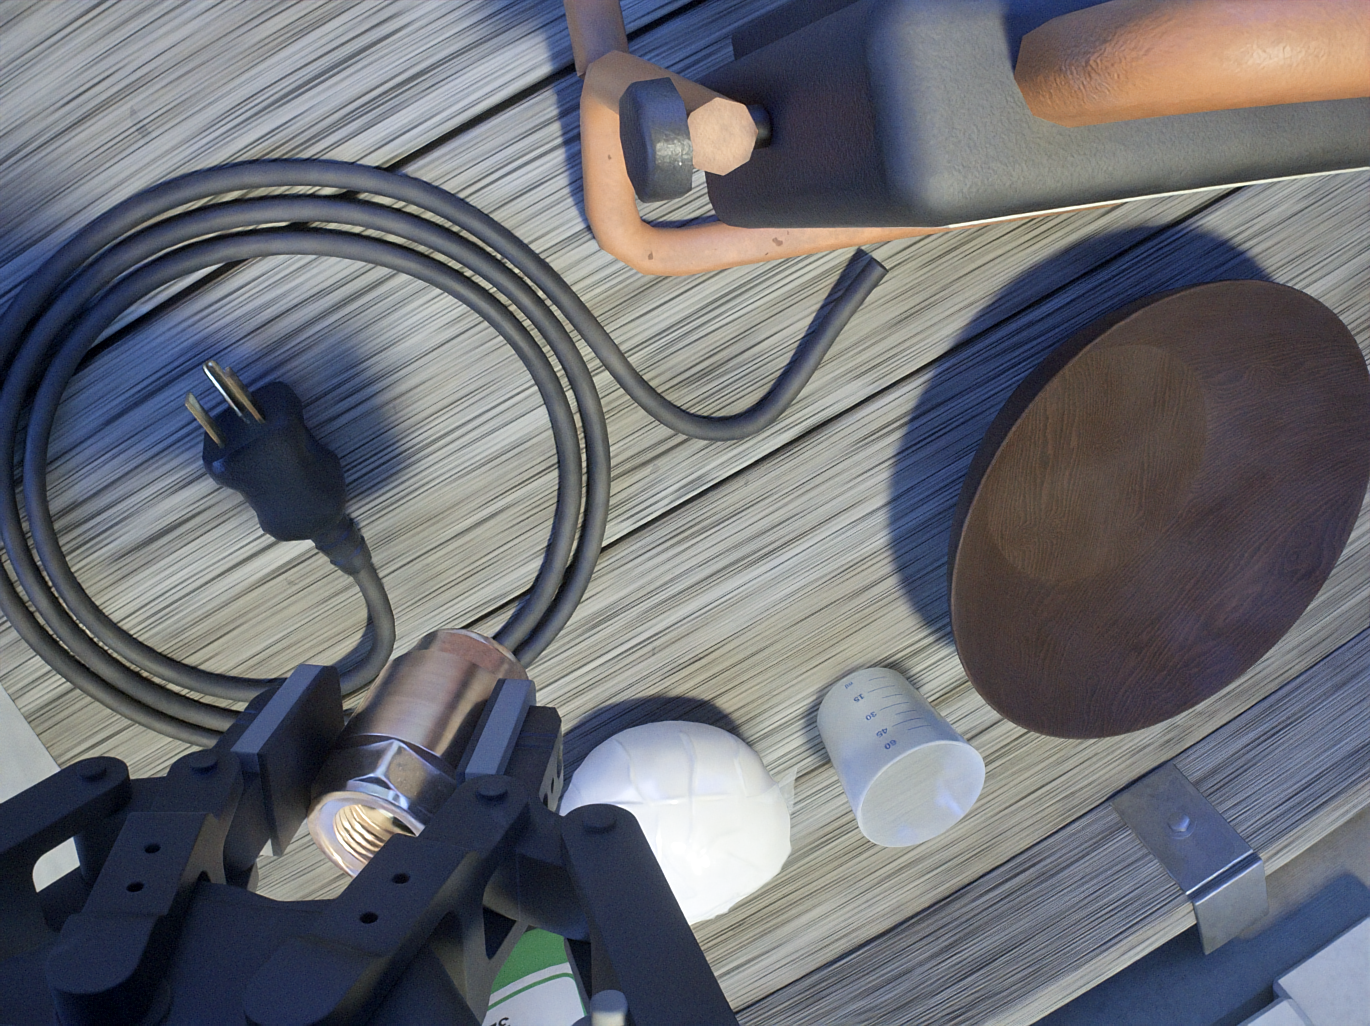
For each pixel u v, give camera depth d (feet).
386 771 0.655
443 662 0.736
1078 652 1.393
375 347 1.046
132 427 1.014
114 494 1.038
